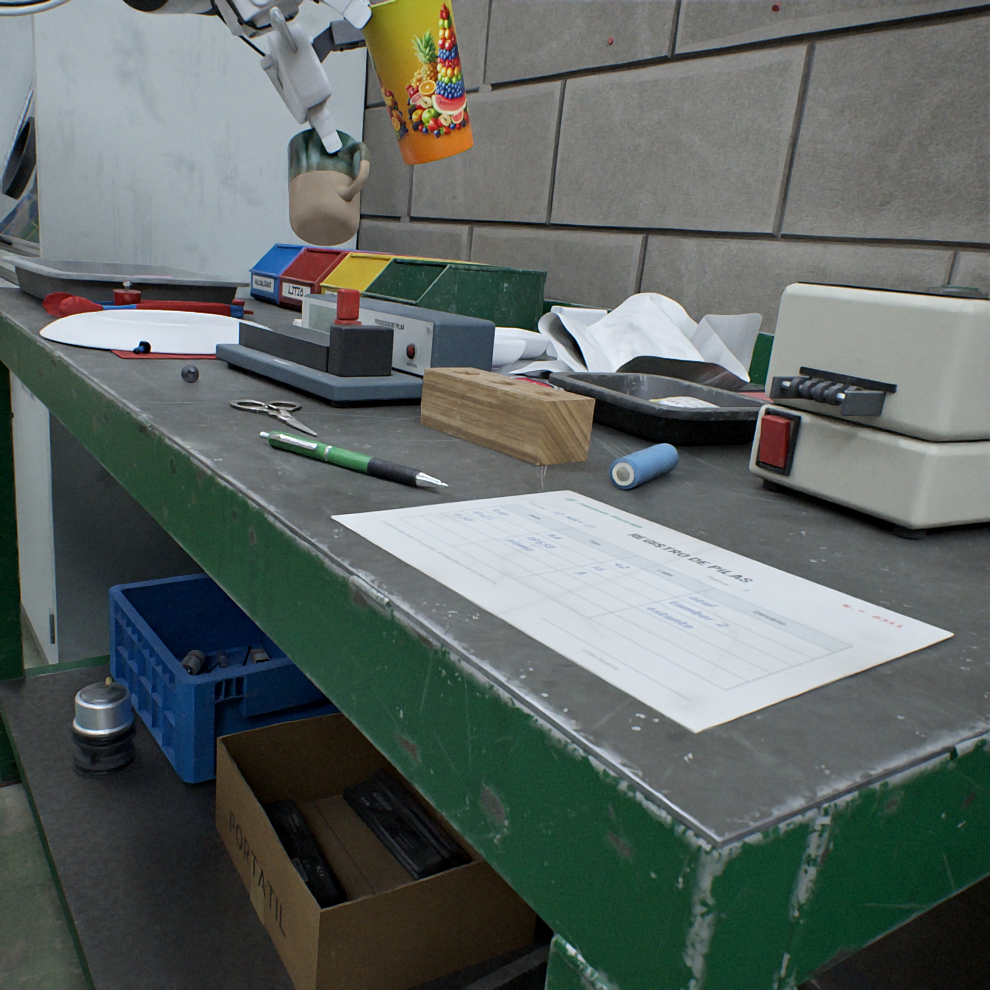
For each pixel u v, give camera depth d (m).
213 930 1.046
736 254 1.041
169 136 1.550
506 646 0.297
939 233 0.846
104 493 1.660
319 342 0.789
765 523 0.469
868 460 0.472
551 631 0.310
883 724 0.267
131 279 1.167
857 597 0.372
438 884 0.970
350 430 0.605
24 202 2.233
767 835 0.218
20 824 1.507
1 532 1.483
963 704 0.284
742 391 0.862
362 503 0.442
